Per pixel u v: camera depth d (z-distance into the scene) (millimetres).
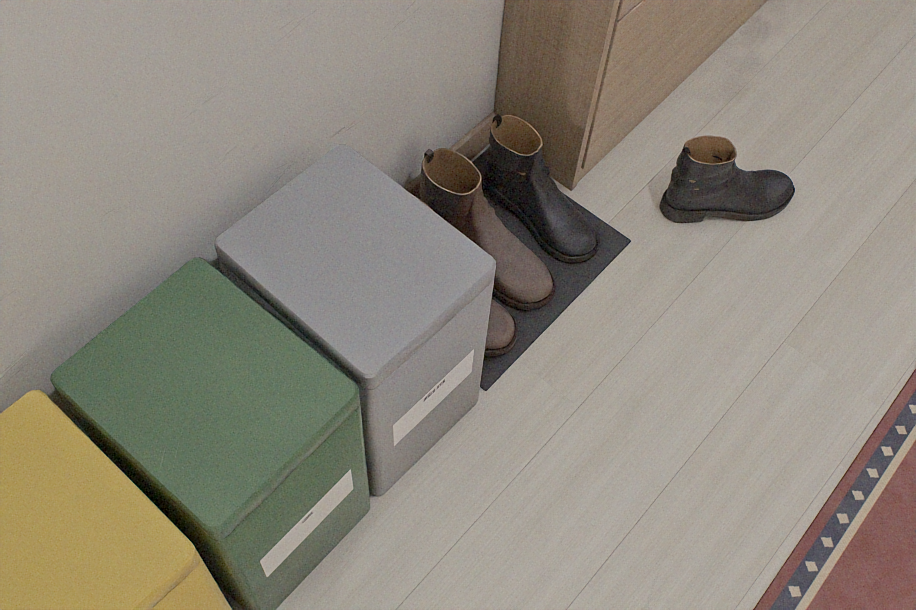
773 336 1770
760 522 1593
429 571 1532
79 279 1253
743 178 1840
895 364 1751
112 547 1109
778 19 2183
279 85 1336
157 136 1205
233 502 1141
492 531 1568
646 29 1688
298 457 1185
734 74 2093
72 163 1120
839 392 1718
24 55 979
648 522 1585
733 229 1887
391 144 1683
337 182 1381
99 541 1112
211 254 1454
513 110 1873
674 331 1767
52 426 1180
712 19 1945
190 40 1149
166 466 1160
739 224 1894
